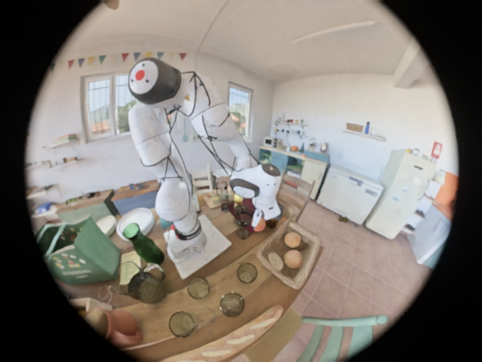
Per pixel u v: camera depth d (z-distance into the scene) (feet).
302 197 3.089
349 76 3.474
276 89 8.490
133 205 3.624
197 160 6.692
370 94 2.872
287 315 0.774
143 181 4.753
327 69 4.044
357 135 4.341
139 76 0.321
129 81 0.325
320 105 5.885
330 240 3.338
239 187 1.059
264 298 0.728
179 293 0.671
